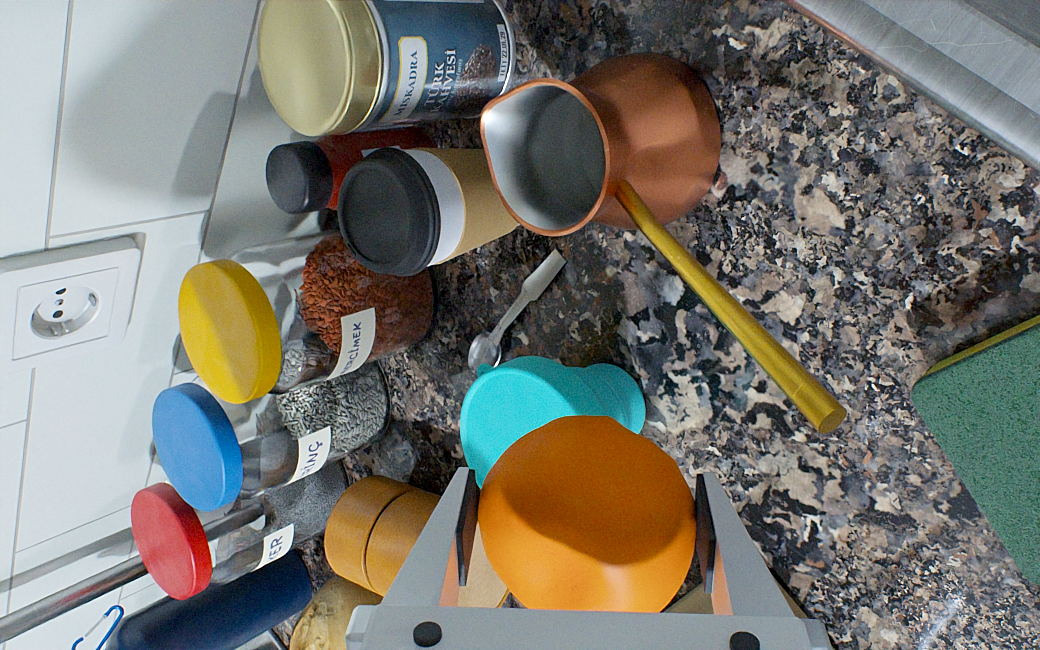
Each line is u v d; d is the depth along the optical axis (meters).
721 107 0.435
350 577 0.619
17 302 0.496
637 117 0.405
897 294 0.403
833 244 0.416
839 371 0.430
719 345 0.469
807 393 0.306
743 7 0.416
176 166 0.522
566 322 0.532
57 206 0.484
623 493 0.257
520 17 0.499
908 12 0.370
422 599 0.228
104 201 0.503
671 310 0.482
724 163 0.441
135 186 0.511
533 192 0.435
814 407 0.303
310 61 0.441
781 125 0.418
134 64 0.457
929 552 0.423
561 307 0.531
